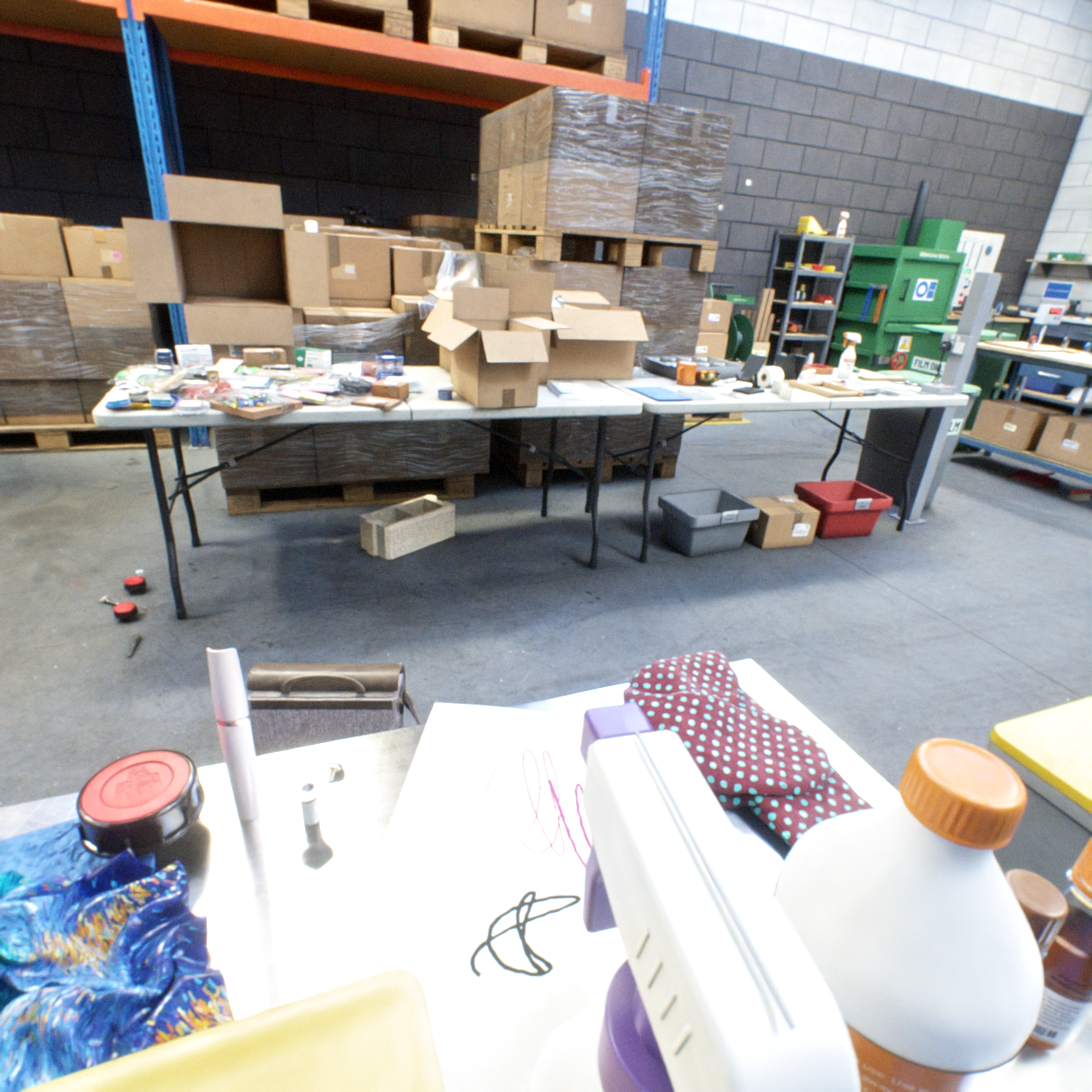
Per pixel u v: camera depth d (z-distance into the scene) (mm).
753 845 459
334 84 4288
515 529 3162
